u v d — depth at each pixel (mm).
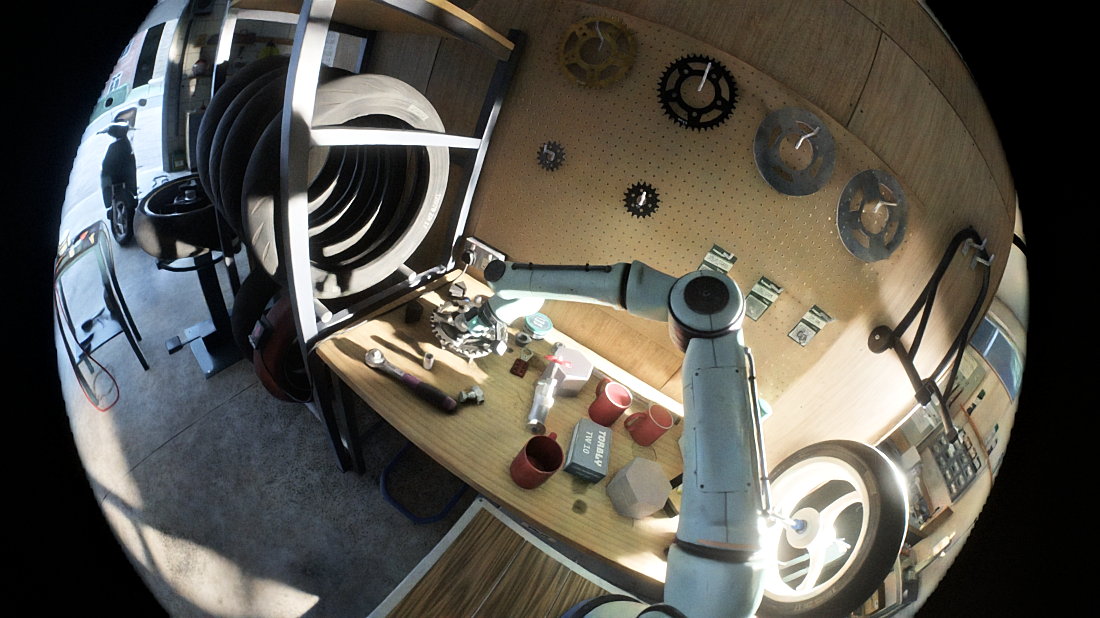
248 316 838
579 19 593
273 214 422
